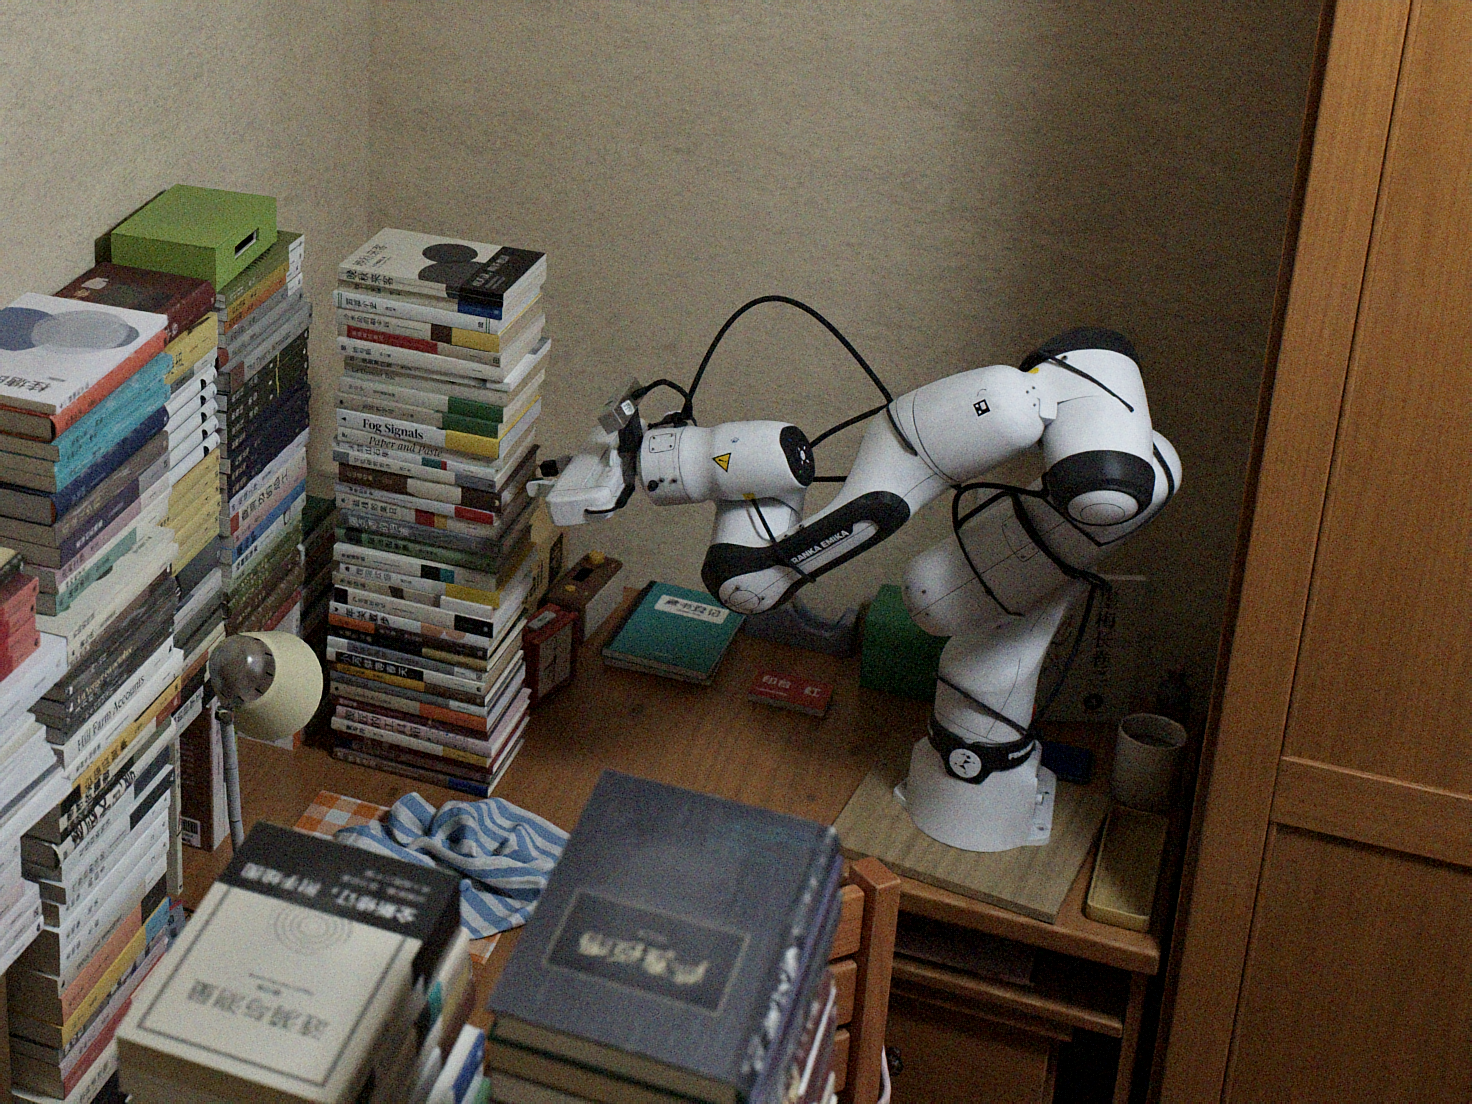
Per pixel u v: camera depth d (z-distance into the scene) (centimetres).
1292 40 281.6
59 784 195.6
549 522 336.5
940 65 301.6
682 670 320.5
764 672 320.7
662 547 342.8
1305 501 239.2
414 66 335.6
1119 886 277.4
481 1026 257.6
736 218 321.0
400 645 294.4
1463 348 228.3
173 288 262.1
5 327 212.8
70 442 199.5
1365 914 251.4
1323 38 226.2
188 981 147.1
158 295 260.3
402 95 338.0
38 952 210.4
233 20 295.5
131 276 265.7
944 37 300.2
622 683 321.7
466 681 291.6
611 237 330.4
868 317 317.1
